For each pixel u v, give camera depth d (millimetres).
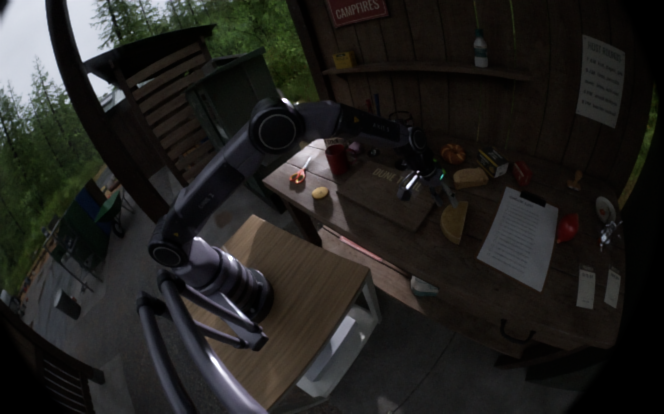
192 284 395
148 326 117
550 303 198
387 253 506
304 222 1114
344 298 507
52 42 214
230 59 1351
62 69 295
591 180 302
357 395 659
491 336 490
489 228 431
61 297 1049
